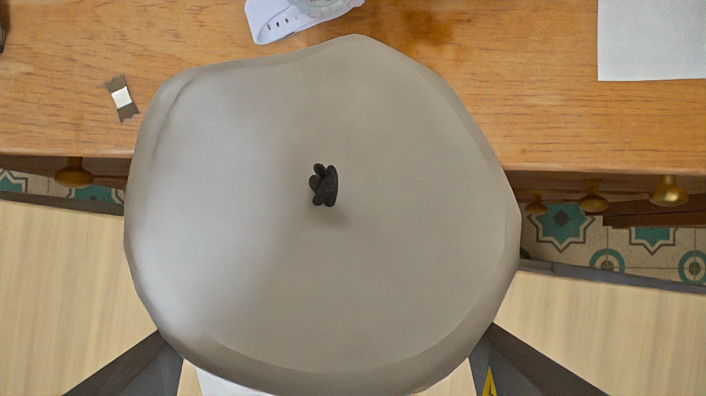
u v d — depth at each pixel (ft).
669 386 1.106
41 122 1.241
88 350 1.111
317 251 0.327
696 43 1.245
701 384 1.106
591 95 1.242
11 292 1.116
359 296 0.300
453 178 0.333
